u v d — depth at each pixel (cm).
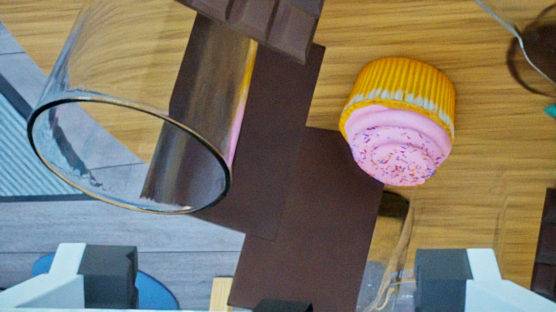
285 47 61.9
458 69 81.6
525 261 97.6
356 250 85.3
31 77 241.3
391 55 81.9
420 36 79.9
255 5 62.0
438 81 81.7
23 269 305.2
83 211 276.9
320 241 85.8
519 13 76.3
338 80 85.2
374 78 81.5
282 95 80.7
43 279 27.5
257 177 78.1
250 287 84.7
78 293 27.8
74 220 280.9
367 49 82.0
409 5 77.9
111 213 274.9
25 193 275.2
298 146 79.5
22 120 252.7
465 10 77.1
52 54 90.0
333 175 88.0
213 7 61.1
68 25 86.9
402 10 78.4
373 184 87.4
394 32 80.1
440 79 81.8
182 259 284.0
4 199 280.1
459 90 83.2
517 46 78.6
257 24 61.6
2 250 299.9
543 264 86.6
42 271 301.4
